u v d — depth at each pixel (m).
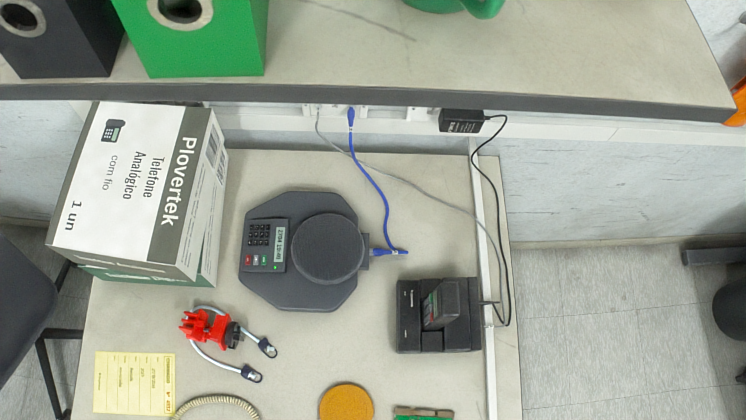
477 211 0.836
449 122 0.752
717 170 1.044
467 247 0.814
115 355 0.699
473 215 0.844
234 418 0.663
